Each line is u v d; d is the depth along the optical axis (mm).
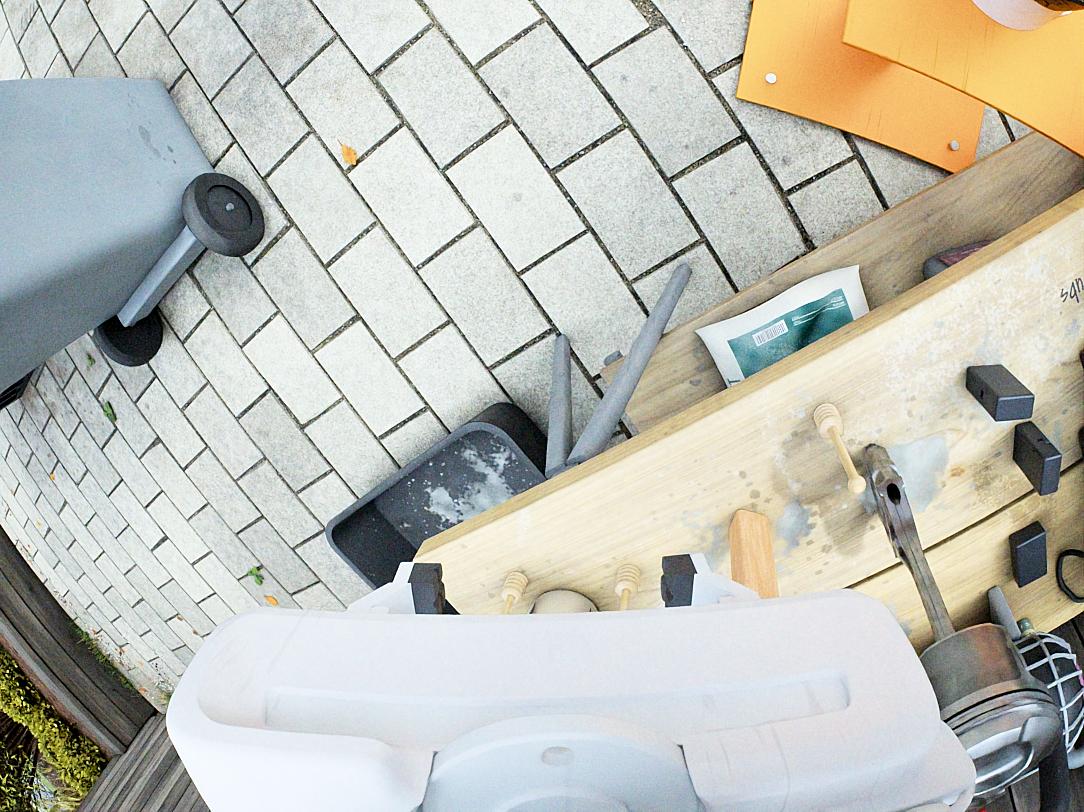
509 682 142
